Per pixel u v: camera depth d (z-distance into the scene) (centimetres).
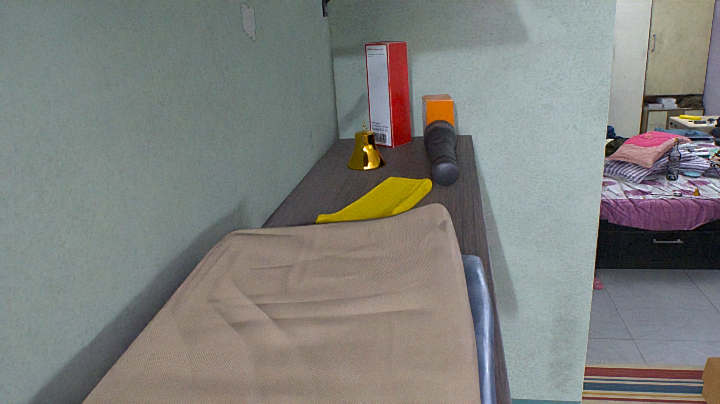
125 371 23.7
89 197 27.6
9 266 22.4
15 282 22.7
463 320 23.3
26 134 23.4
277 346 24.8
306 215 54.3
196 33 39.3
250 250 35.2
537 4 76.6
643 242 372.0
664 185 396.4
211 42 41.8
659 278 365.4
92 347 27.6
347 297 28.0
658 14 621.3
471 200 55.2
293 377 22.3
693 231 363.5
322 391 21.1
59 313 25.3
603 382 269.5
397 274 28.6
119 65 30.1
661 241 366.3
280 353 24.2
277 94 57.6
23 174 23.2
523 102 81.5
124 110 30.6
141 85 32.3
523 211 87.3
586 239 87.1
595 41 76.9
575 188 84.6
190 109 38.4
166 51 35.2
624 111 664.7
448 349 21.6
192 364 24.0
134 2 31.5
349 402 20.2
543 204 86.4
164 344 25.6
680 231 365.1
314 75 73.1
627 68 647.2
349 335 24.5
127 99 30.9
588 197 84.8
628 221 368.0
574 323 92.6
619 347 296.4
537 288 91.5
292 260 33.8
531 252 89.5
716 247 364.5
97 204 28.2
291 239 36.2
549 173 84.5
